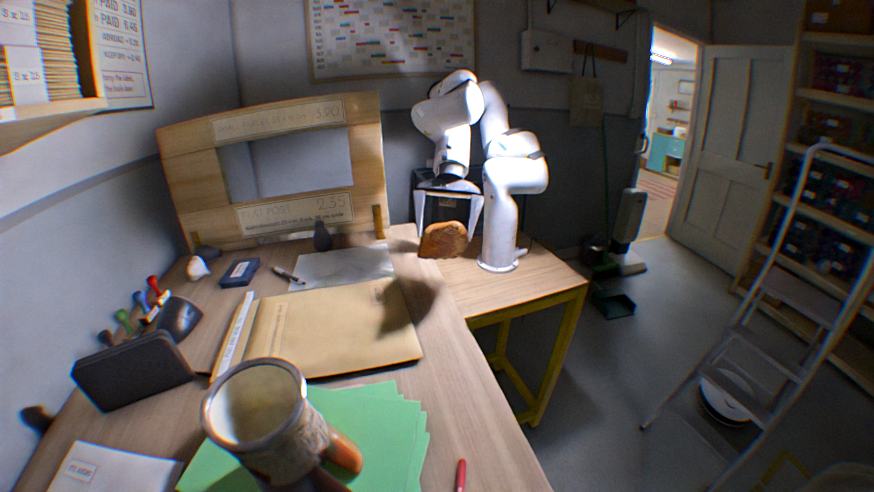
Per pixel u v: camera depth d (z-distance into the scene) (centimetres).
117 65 46.1
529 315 180.0
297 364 39.8
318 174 164.8
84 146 40.0
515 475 26.4
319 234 73.2
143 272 59.7
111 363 28.0
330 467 23.3
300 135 152.6
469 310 69.0
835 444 51.2
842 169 91.7
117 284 49.4
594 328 163.3
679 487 73.1
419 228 56.2
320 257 72.9
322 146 158.3
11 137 15.4
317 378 39.8
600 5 143.6
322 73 140.1
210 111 102.3
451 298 56.2
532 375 138.4
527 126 179.2
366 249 75.8
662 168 509.2
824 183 92.1
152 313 49.6
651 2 150.7
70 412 26.2
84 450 20.8
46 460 18.0
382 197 82.6
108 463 20.6
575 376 134.2
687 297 176.9
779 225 140.0
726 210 193.9
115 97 47.5
